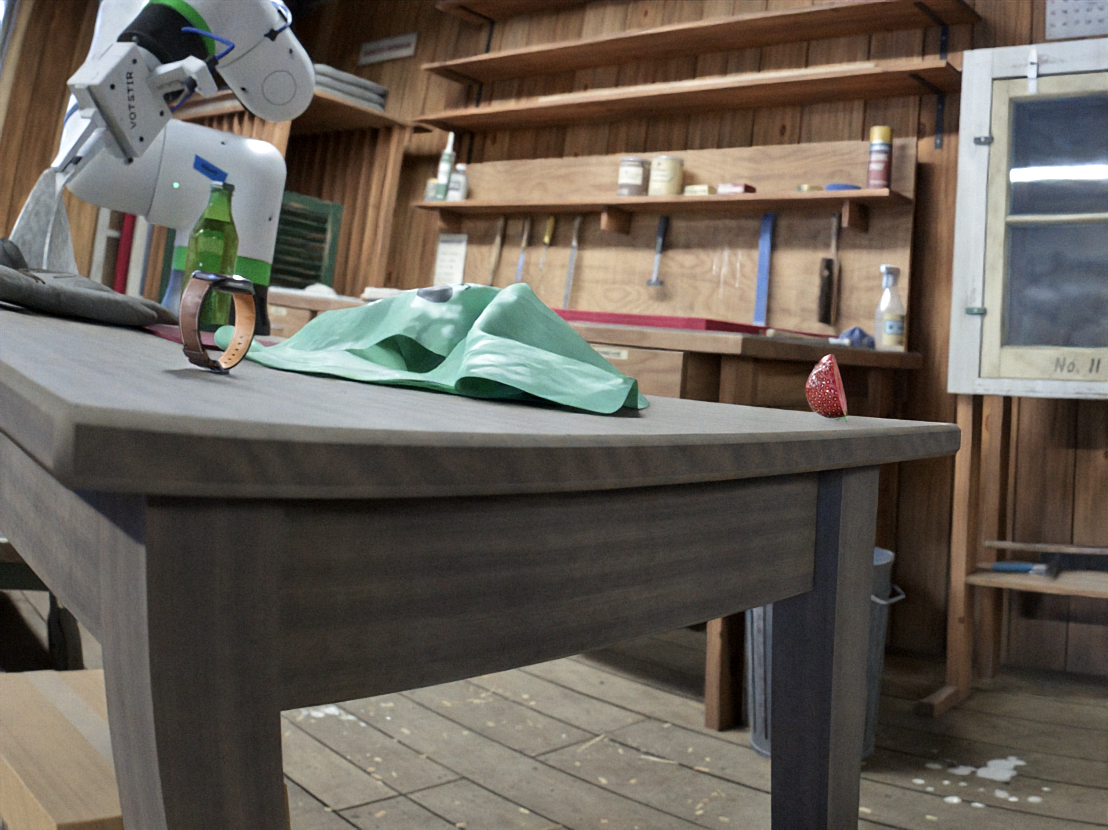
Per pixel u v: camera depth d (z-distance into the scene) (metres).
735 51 3.283
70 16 3.367
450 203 3.338
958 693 2.075
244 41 0.931
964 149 2.413
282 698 0.274
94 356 0.318
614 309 3.089
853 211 2.722
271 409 0.279
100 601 0.238
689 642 2.389
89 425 0.186
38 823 0.485
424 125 3.900
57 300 0.511
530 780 1.373
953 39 2.961
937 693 2.030
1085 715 2.004
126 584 0.230
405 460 0.287
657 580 0.487
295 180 3.821
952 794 1.538
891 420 0.727
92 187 0.862
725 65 3.285
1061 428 2.530
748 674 1.745
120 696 0.224
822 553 0.639
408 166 3.881
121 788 0.218
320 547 0.306
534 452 0.343
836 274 2.762
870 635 1.740
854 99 3.028
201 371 0.368
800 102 3.088
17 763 0.530
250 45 0.938
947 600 2.520
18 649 1.146
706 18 3.376
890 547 2.622
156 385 0.272
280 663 0.277
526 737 1.560
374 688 0.314
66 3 3.345
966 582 2.156
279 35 0.974
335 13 4.475
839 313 2.762
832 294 2.744
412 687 0.332
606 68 3.514
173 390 0.270
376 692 0.314
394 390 0.477
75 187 0.851
